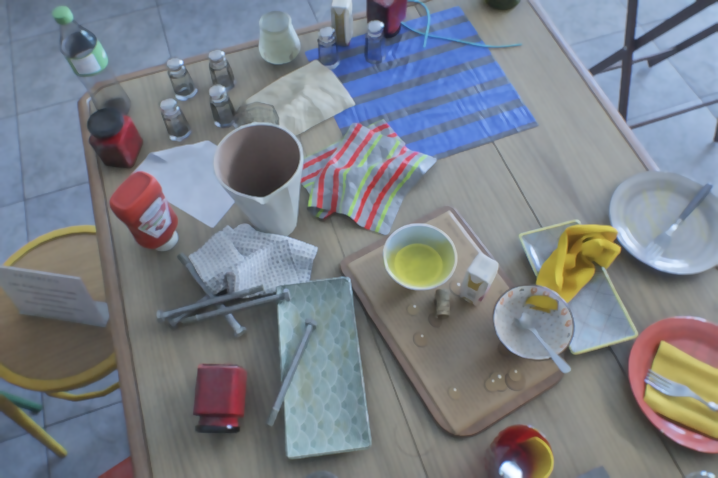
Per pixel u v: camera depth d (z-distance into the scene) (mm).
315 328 967
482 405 904
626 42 1745
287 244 1011
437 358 940
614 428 894
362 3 2444
